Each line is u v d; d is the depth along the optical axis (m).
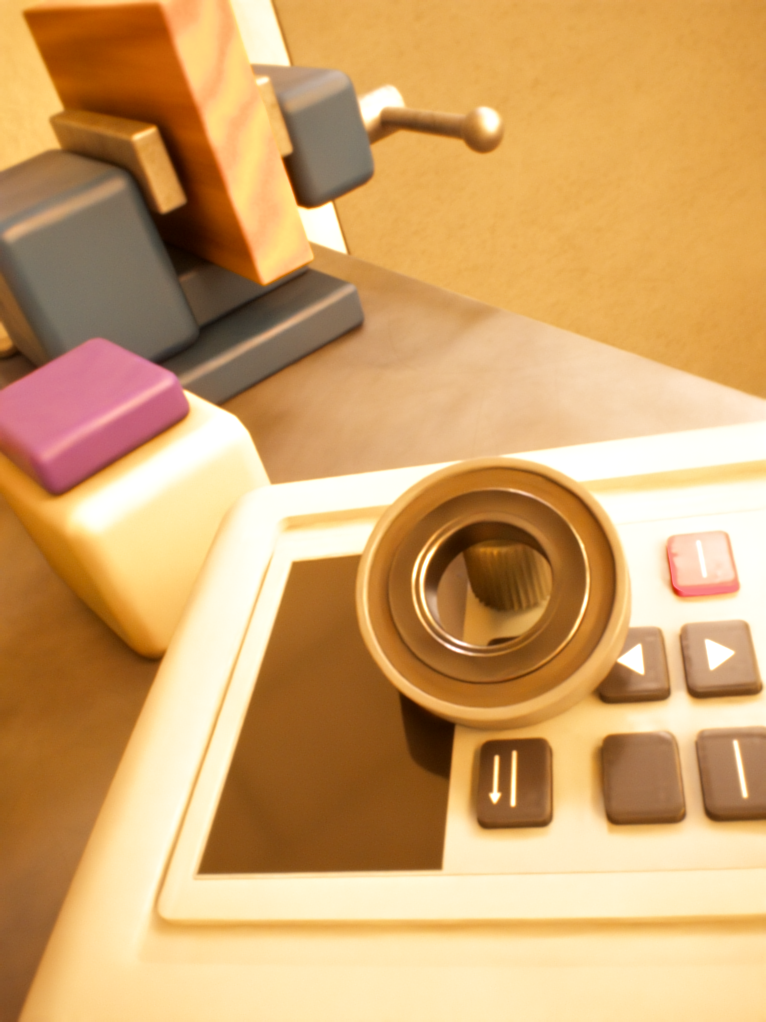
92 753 0.247
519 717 0.097
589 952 0.084
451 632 0.116
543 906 0.087
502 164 0.846
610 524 0.101
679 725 0.098
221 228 0.345
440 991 0.082
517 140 0.845
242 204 0.325
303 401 0.364
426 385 0.350
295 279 0.408
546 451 0.141
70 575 0.271
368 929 0.090
